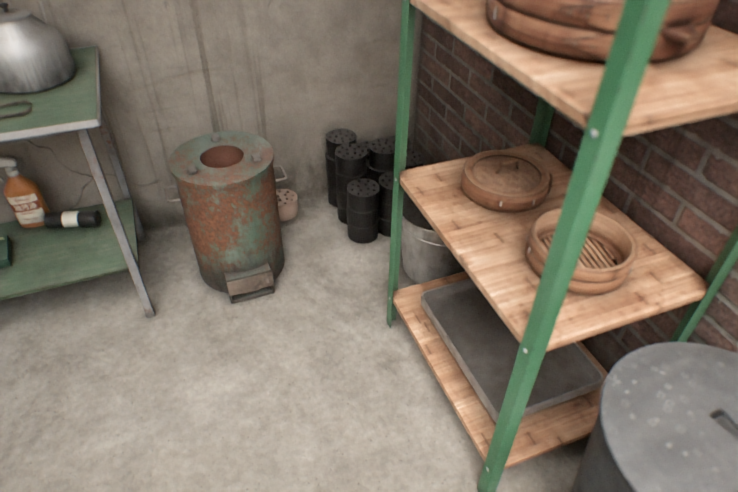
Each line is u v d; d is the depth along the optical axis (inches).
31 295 72.60
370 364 64.70
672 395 35.59
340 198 82.15
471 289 65.25
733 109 29.34
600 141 26.94
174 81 71.65
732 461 32.15
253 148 67.07
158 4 65.37
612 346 56.34
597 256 44.76
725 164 39.86
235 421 58.79
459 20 38.13
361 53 78.90
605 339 57.13
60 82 56.21
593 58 32.01
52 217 69.66
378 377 63.31
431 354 59.07
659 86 30.26
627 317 40.34
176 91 72.55
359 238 80.76
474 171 51.56
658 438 33.26
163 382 62.45
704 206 42.32
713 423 34.03
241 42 71.70
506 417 43.83
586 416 53.53
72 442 56.73
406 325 62.92
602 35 31.07
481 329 60.53
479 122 70.76
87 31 64.39
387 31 78.27
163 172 79.06
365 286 74.59
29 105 53.05
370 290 74.02
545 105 56.79
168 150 77.26
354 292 73.70
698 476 31.46
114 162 72.30
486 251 45.79
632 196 49.03
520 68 31.92
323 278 75.69
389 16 76.98
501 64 33.48
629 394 35.67
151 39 67.48
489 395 54.06
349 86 81.48
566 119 54.91
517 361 39.99
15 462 55.02
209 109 75.74
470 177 50.45
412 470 54.86
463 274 68.66
